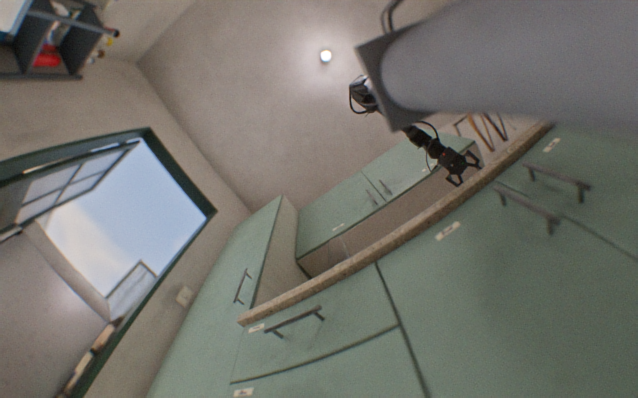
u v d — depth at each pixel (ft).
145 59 5.663
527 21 0.253
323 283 1.746
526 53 0.286
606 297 0.424
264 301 2.520
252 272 2.952
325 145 6.648
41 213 3.531
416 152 4.215
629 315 0.296
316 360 1.210
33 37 1.805
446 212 1.555
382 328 1.135
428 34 0.610
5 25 0.825
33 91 2.206
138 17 4.161
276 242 3.767
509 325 0.693
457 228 1.369
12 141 1.699
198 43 5.616
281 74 5.988
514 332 0.653
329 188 7.078
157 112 5.619
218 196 6.189
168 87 5.992
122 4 3.424
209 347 1.987
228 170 6.862
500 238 1.069
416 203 3.505
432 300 1.082
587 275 0.552
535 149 1.321
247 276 2.799
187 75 5.906
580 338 0.418
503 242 1.036
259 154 6.715
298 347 1.359
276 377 1.214
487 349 0.682
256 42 5.679
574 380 0.329
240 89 6.097
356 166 6.858
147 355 2.140
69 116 2.852
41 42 1.874
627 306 0.323
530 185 1.154
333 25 5.549
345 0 5.303
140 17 4.214
